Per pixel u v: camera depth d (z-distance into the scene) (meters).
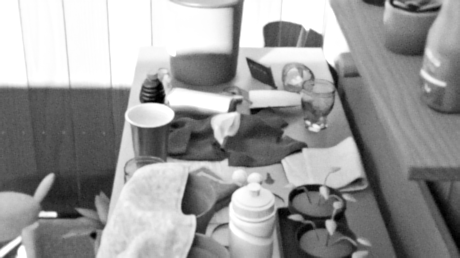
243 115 1.624
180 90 1.678
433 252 1.143
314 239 1.182
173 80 1.875
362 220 1.378
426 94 0.911
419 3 1.021
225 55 1.825
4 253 2.627
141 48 2.046
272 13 2.425
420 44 1.037
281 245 1.252
